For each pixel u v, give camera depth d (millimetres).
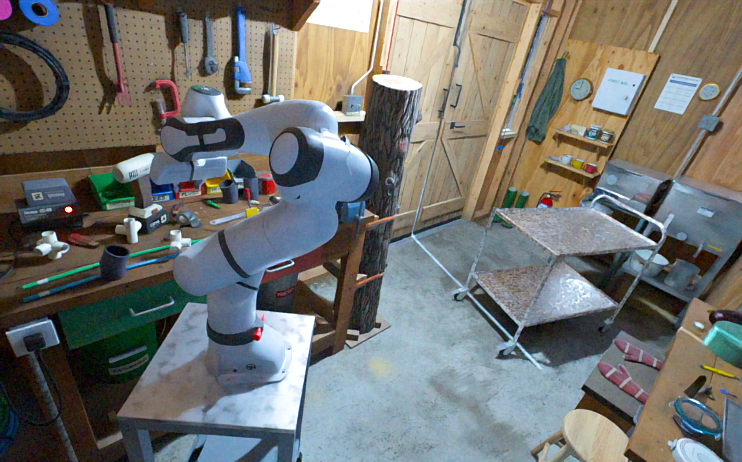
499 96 3378
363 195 706
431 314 2565
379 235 1926
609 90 3221
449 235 3633
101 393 1480
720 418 1195
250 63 1638
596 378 1675
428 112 2809
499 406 1996
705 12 2856
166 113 1488
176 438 1572
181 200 1519
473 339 2418
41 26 1153
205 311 1121
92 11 1214
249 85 1682
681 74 3037
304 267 1566
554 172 3844
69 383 1116
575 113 3568
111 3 1214
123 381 1530
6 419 1272
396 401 1917
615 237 2366
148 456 918
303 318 1168
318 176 604
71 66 1242
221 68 1566
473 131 3334
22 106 1208
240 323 879
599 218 2616
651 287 3426
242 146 743
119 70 1306
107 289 1031
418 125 2771
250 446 1287
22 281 996
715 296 2692
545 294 2582
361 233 1755
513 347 2297
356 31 2038
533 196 4064
